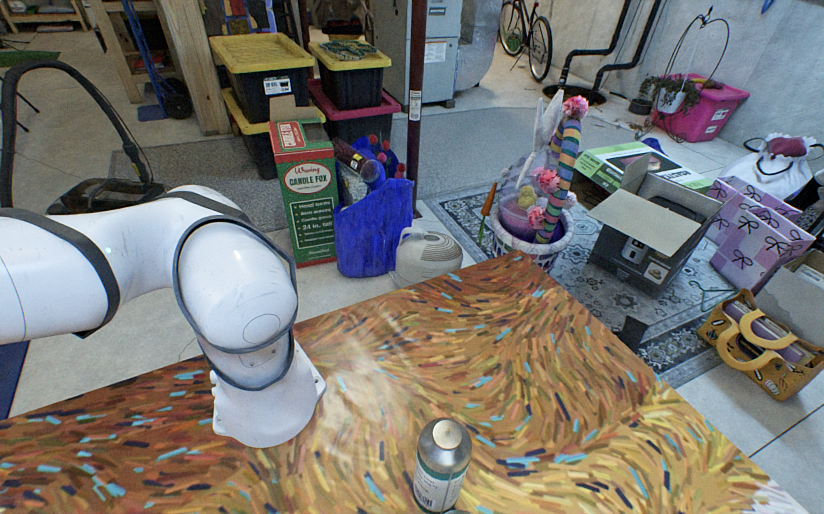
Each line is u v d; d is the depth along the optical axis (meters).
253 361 0.516
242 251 0.404
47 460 0.604
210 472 0.604
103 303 0.361
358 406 0.697
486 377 0.755
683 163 3.195
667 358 1.726
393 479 0.610
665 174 2.464
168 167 2.717
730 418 1.527
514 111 3.866
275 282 0.398
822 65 2.912
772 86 3.202
